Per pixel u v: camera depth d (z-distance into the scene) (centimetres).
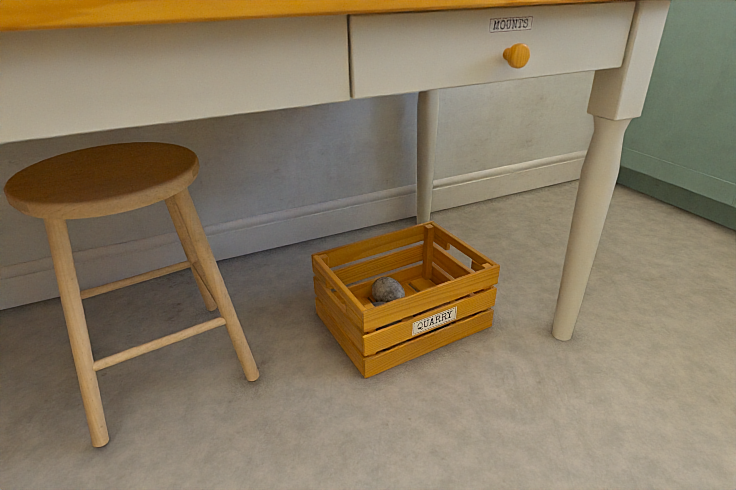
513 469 84.3
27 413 97.1
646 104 171.2
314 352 111.4
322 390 101.2
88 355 82.5
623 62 81.5
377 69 63.3
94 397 84.8
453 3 60.0
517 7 68.1
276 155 142.7
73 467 86.2
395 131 156.1
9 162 115.2
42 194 74.3
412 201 169.8
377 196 162.7
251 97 58.6
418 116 148.0
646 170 176.4
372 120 150.9
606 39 77.5
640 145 176.8
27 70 48.3
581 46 76.0
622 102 84.2
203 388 102.2
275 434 91.6
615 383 101.4
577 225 99.2
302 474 84.2
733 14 140.6
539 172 190.1
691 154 160.6
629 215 170.9
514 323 119.4
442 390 100.6
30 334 118.9
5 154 114.2
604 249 150.3
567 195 187.1
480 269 114.6
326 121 144.5
